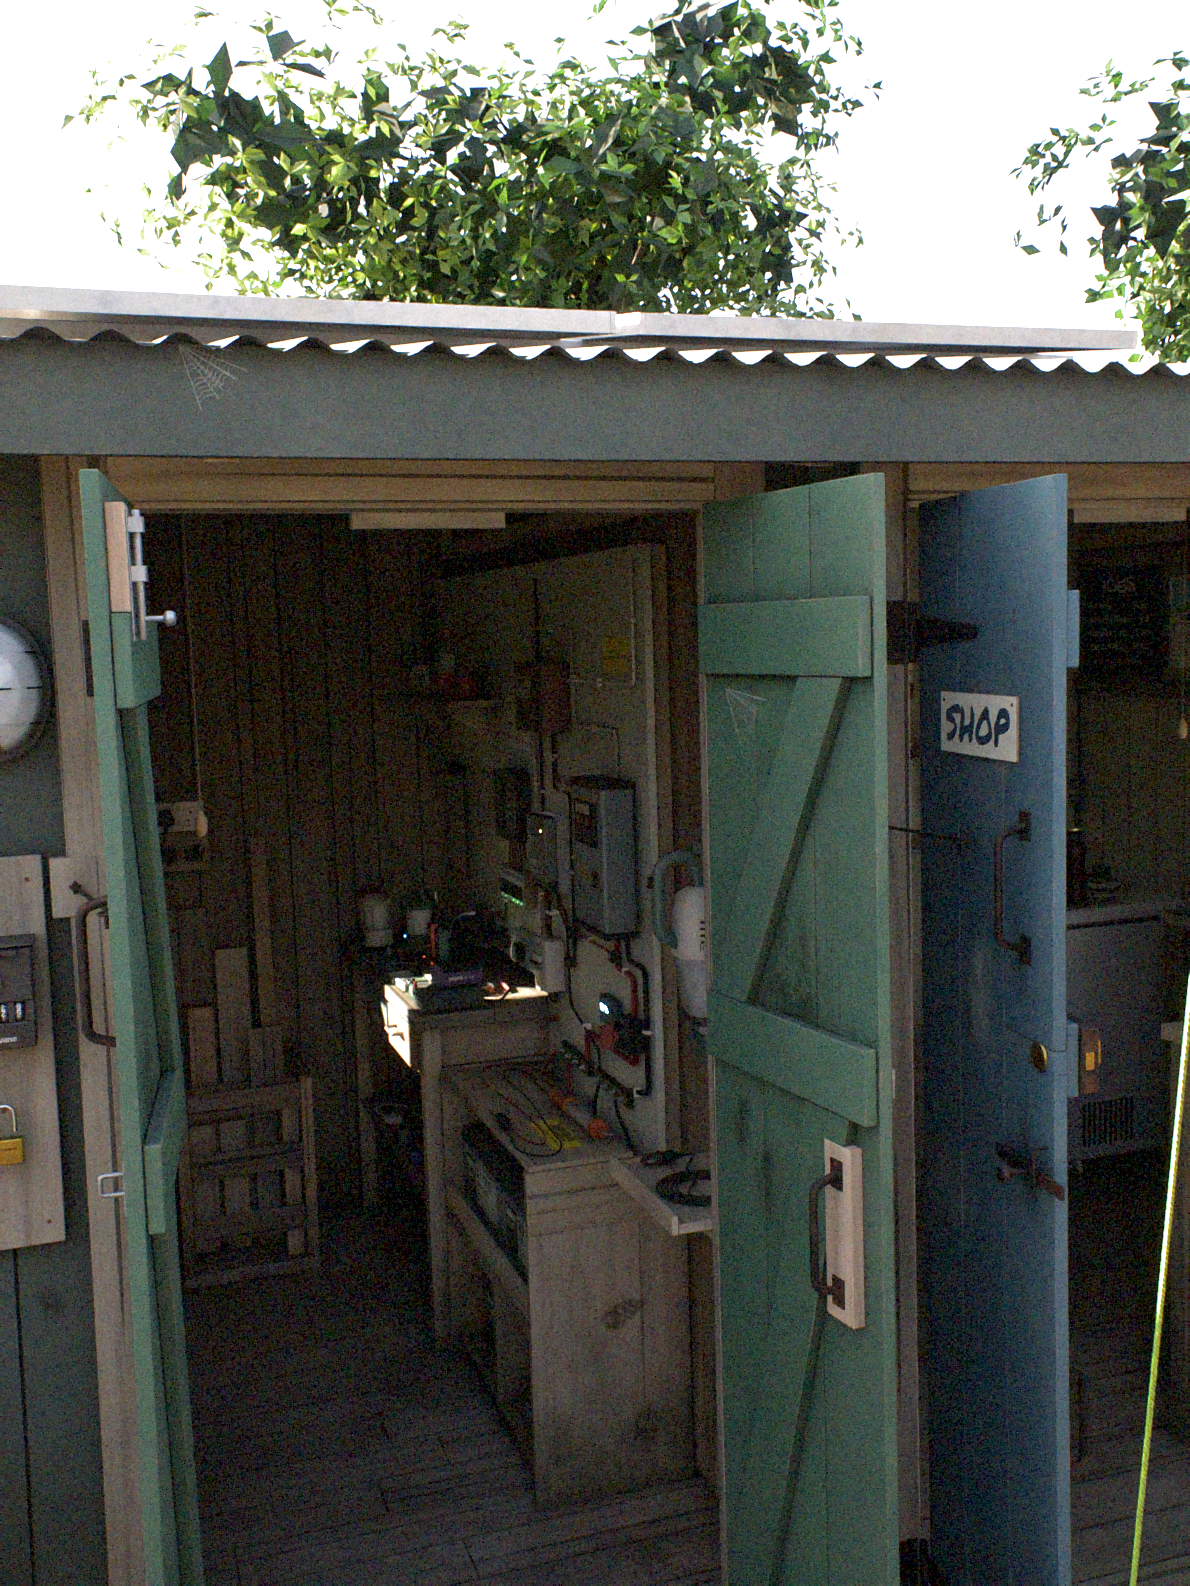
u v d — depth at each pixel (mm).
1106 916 4900
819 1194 2075
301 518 4601
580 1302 3128
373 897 4517
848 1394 2083
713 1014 2298
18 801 2025
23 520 1997
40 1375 2101
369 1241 4551
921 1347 3791
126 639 1620
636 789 3141
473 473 2162
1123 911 4919
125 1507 2134
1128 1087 4986
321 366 1867
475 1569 2969
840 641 1935
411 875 4807
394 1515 3144
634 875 3158
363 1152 4749
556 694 3507
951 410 2151
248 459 2061
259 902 4625
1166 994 4556
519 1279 3206
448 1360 3796
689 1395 3228
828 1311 2075
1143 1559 2938
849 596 1945
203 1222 4254
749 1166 2275
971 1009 2286
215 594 4541
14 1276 2080
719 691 2252
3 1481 2099
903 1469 2543
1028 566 2047
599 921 3174
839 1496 2123
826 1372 2128
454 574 4757
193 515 4501
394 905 4798
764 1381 2245
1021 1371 2194
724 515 2203
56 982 2061
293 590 4612
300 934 4711
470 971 3814
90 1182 2079
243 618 4572
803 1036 2079
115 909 1640
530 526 3866
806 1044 2074
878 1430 2026
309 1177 4339
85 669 2015
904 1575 2558
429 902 4433
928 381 2136
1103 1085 4954
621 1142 3199
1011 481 2445
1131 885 5345
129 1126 1665
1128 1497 3141
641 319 2593
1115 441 2243
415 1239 4555
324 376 1869
